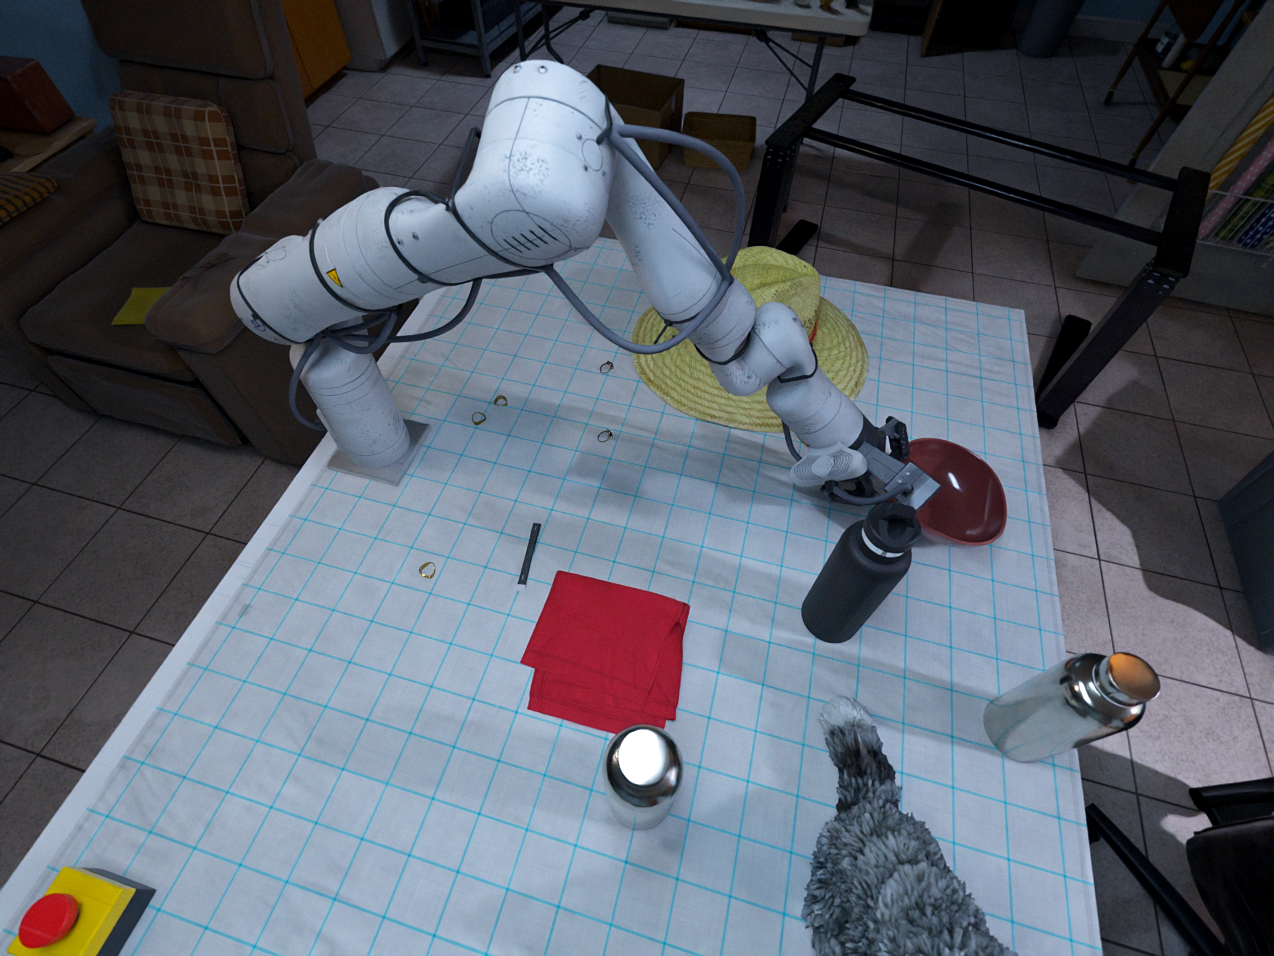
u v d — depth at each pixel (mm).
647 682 736
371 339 695
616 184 464
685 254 507
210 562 1747
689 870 636
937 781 684
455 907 618
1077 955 598
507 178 377
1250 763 1459
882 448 791
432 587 813
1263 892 808
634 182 464
